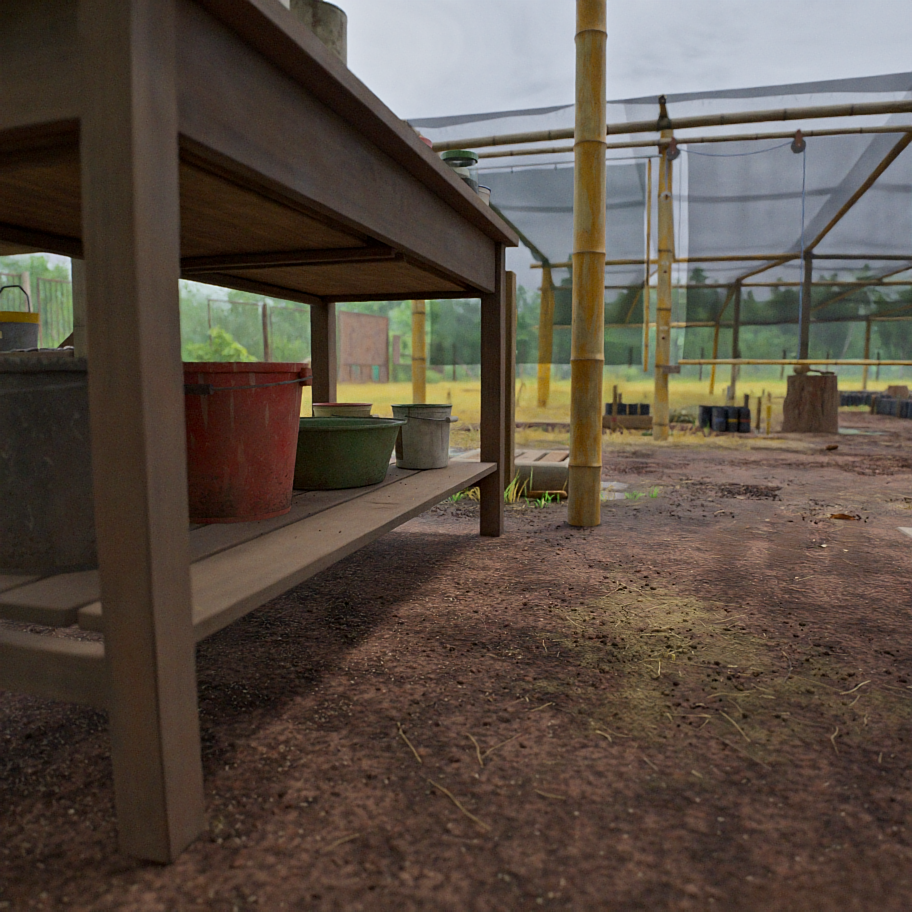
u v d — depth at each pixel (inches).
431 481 60.87
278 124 30.83
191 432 42.03
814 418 216.28
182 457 24.30
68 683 24.96
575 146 77.40
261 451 43.56
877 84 156.35
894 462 139.63
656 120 179.94
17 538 31.14
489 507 75.17
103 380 22.61
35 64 22.95
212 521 43.22
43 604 27.52
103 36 21.39
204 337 792.99
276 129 30.69
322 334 78.35
